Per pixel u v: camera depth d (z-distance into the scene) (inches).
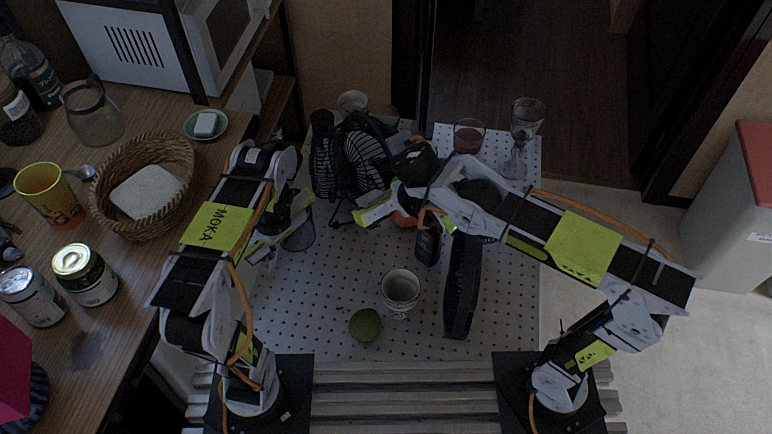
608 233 27.28
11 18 50.93
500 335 45.66
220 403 39.89
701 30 72.21
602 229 27.42
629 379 72.29
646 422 69.13
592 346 30.35
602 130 98.78
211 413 39.48
